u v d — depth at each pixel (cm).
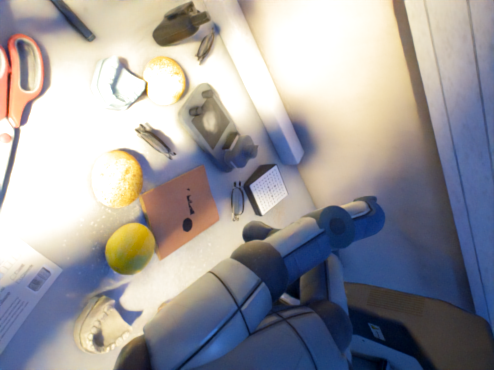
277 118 75.0
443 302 65.8
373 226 14.5
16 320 39.2
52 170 43.1
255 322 10.7
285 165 83.8
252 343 10.2
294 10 63.6
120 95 48.4
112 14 50.7
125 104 48.6
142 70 54.1
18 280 39.6
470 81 51.6
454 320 62.6
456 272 85.5
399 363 127.0
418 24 50.1
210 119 62.0
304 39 66.2
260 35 70.1
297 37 66.6
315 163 84.8
